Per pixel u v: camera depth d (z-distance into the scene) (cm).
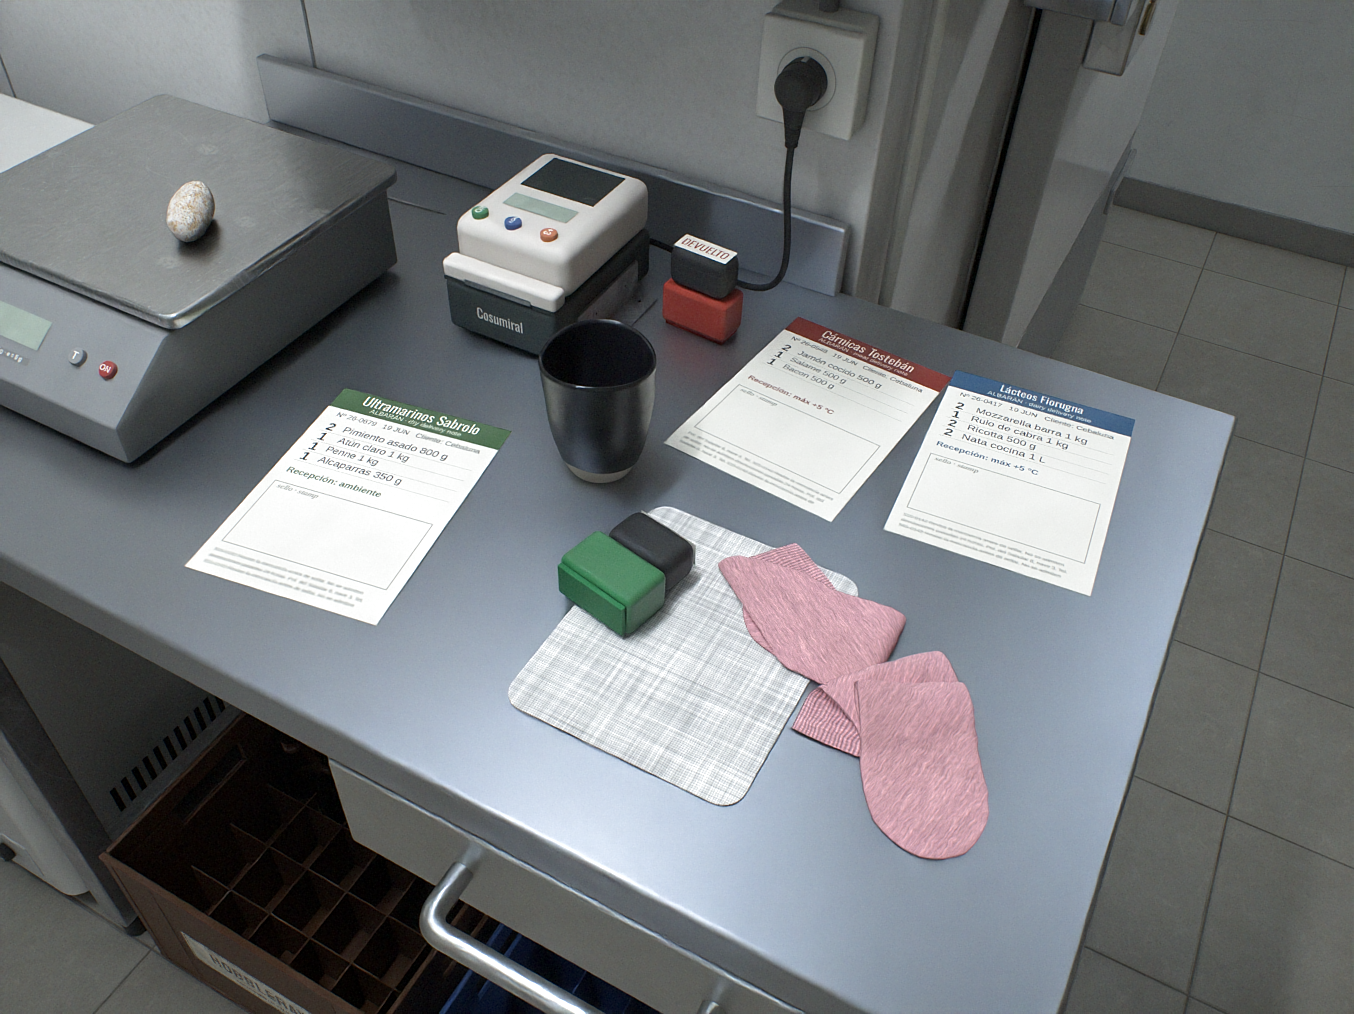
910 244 119.3
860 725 69.7
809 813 66.9
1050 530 83.9
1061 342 250.4
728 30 96.1
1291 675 186.7
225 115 105.3
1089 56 131.8
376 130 119.3
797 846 65.3
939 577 80.4
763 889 63.4
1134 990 149.1
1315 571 203.4
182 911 127.9
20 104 133.7
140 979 146.7
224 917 144.8
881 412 93.0
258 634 75.2
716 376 95.9
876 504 85.5
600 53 103.4
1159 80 271.1
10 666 125.2
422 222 112.0
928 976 60.2
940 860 64.9
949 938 61.7
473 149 114.5
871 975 60.1
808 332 100.6
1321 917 157.0
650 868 64.1
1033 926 62.3
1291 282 269.9
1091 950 152.8
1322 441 228.9
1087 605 78.9
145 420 85.1
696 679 73.3
